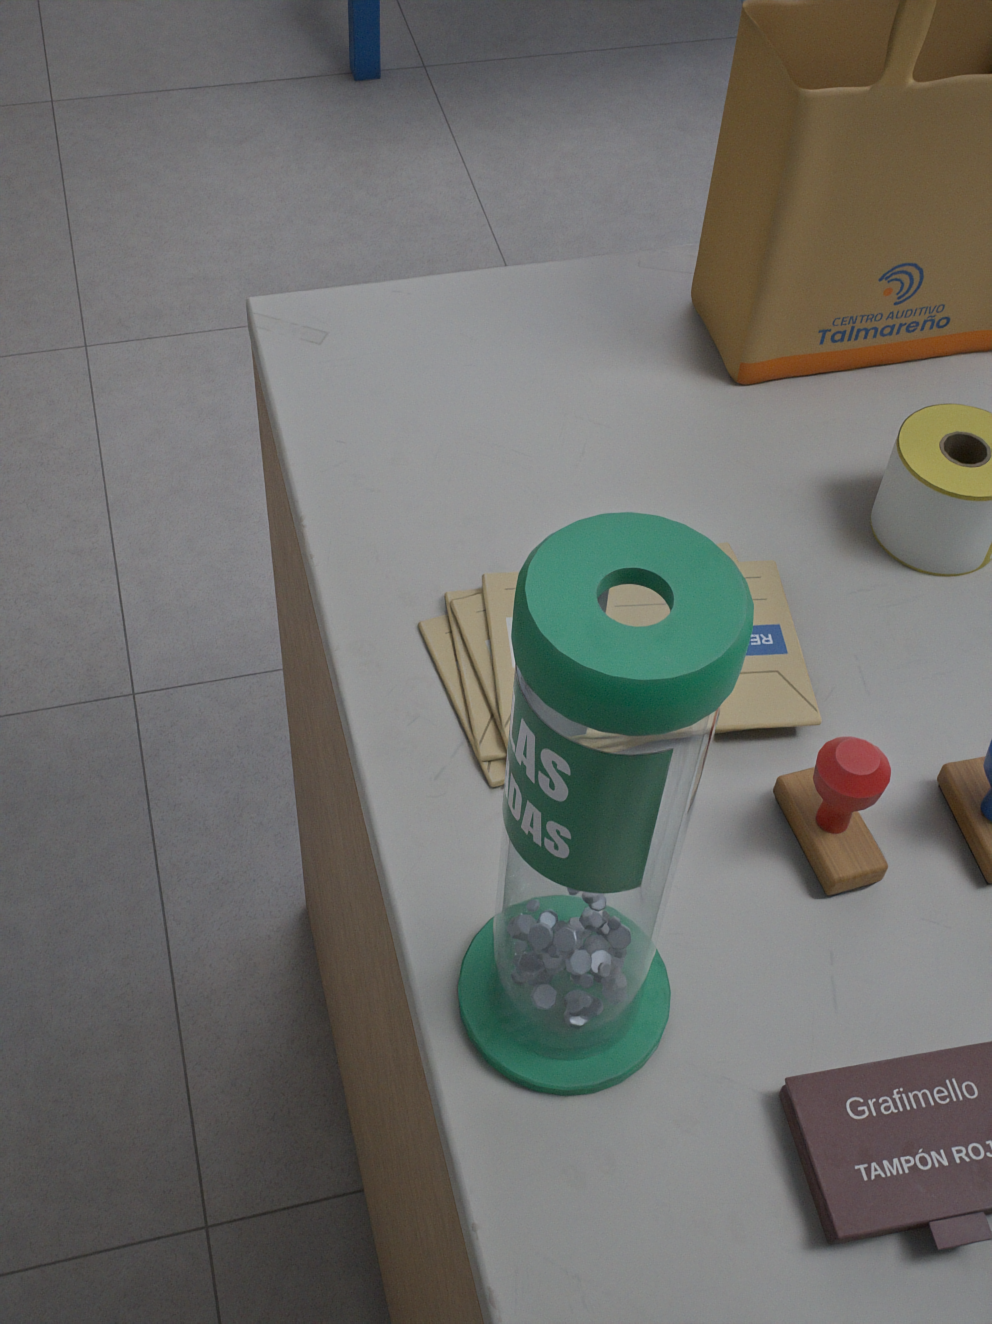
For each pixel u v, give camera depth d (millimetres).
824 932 708
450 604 807
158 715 1688
